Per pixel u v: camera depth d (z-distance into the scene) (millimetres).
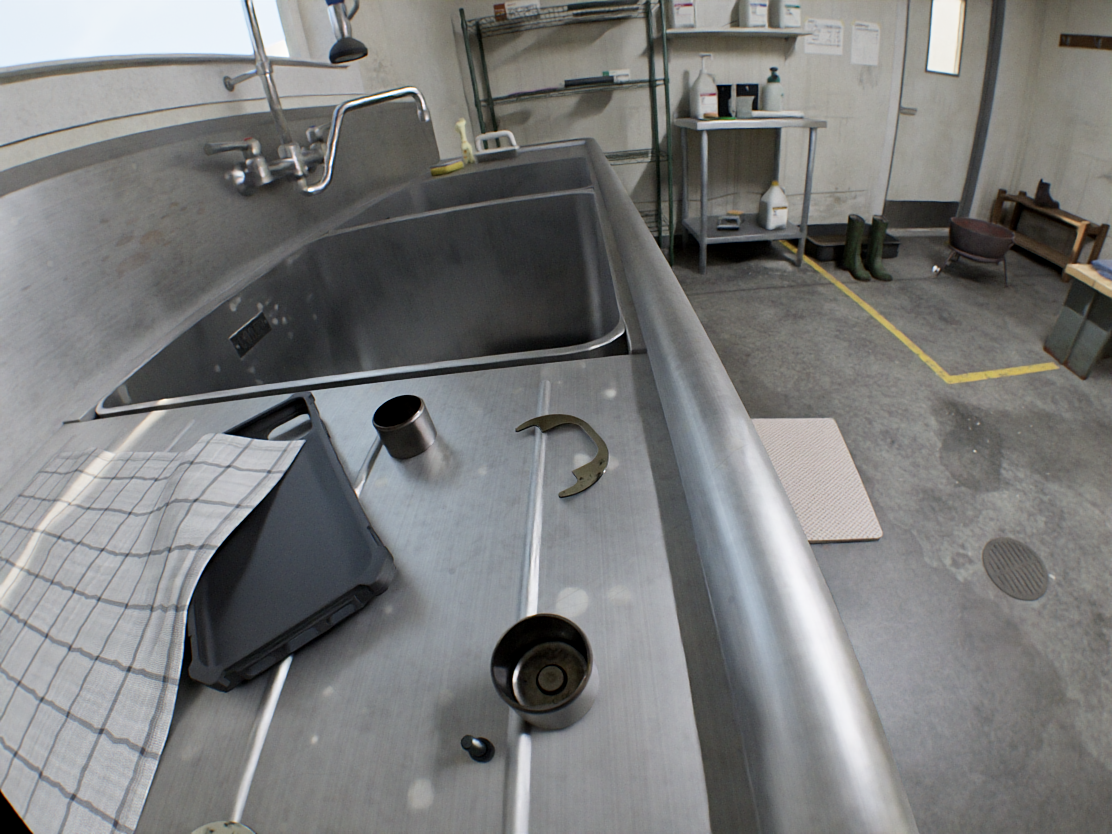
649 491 174
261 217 604
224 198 520
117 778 77
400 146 1166
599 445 195
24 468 230
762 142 2608
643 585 140
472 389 248
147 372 365
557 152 1327
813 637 99
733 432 166
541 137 2581
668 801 87
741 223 2660
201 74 479
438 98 1654
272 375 576
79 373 305
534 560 151
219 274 516
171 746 92
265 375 561
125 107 361
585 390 235
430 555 158
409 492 186
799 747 79
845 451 1285
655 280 296
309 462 199
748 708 96
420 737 104
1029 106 2268
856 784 68
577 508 170
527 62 2302
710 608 130
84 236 306
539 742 102
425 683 118
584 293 798
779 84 2191
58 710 90
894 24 2079
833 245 2528
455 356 871
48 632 117
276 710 108
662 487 174
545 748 101
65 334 290
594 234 714
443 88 1722
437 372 272
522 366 262
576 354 268
